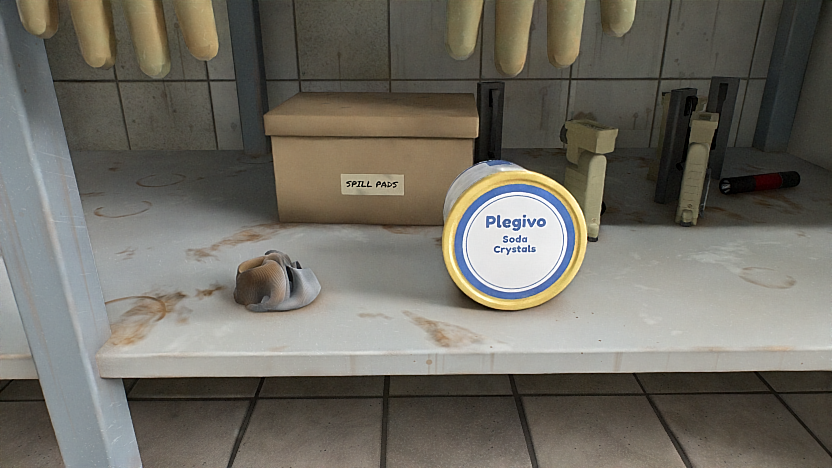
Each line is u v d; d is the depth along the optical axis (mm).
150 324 468
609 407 679
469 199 456
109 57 315
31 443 626
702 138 623
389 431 642
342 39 969
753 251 597
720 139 805
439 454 610
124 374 435
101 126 1016
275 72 987
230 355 431
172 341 445
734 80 774
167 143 1030
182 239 628
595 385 717
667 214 697
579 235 468
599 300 503
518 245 469
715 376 735
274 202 738
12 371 433
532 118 1023
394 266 566
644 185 801
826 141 906
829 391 710
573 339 447
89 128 1017
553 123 1027
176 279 541
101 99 999
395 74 991
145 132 1022
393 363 435
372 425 652
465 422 655
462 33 308
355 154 637
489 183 452
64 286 397
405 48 975
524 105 1015
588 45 978
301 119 621
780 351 437
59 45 965
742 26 971
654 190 781
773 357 439
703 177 642
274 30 962
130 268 563
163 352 432
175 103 1004
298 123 623
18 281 394
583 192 609
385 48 975
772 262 573
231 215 696
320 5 948
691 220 661
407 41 971
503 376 734
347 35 966
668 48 982
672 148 702
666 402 686
